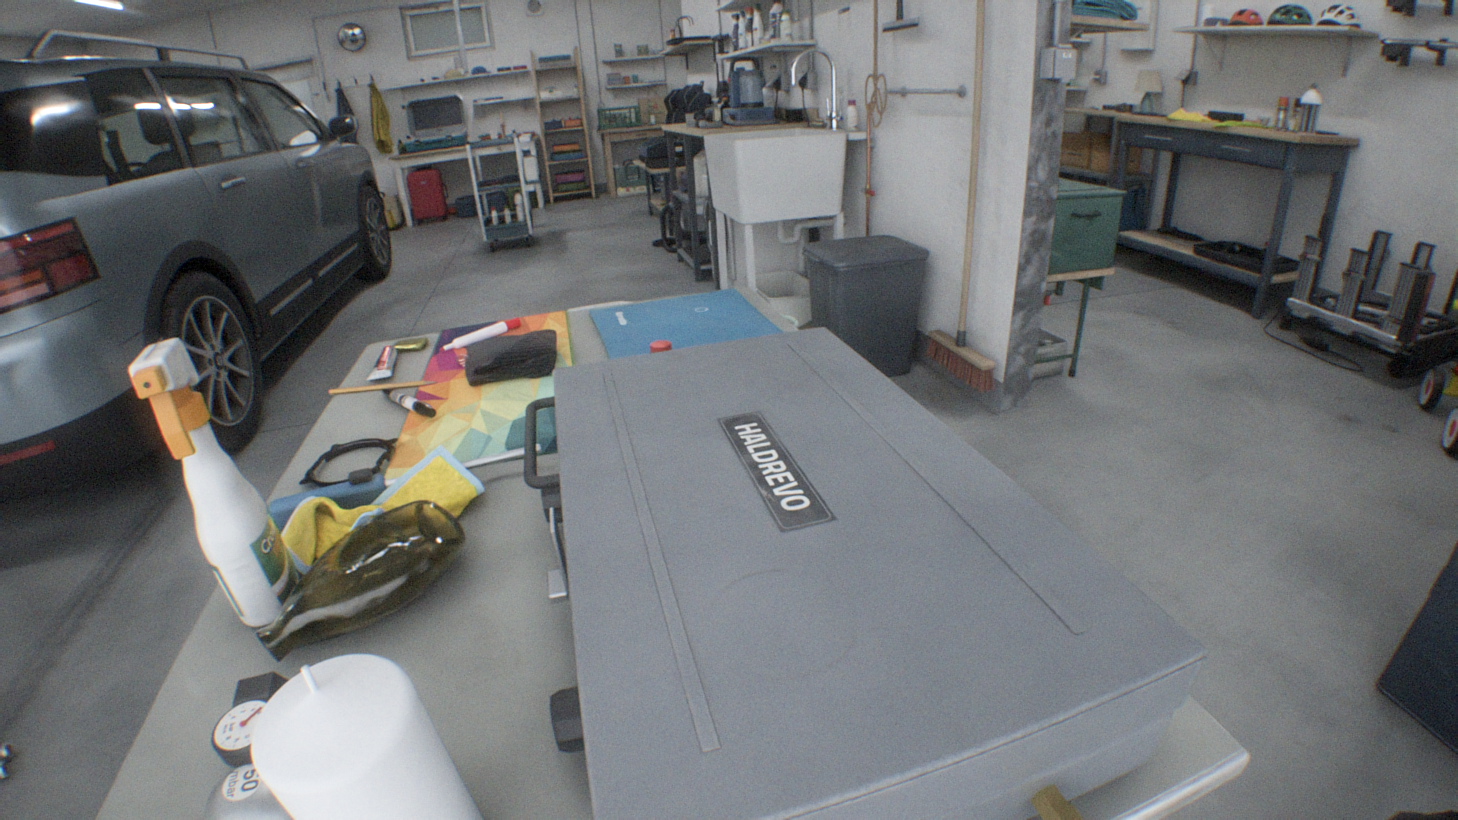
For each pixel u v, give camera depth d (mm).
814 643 292
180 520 1807
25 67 1359
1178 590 1316
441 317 3528
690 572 342
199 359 2039
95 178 1539
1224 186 3278
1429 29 2013
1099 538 1507
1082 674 260
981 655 276
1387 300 2441
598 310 1068
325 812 210
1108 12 1690
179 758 335
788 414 498
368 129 6687
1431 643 881
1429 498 1464
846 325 2266
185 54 5771
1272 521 1481
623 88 7242
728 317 980
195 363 2036
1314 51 2561
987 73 1807
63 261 1374
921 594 315
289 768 206
